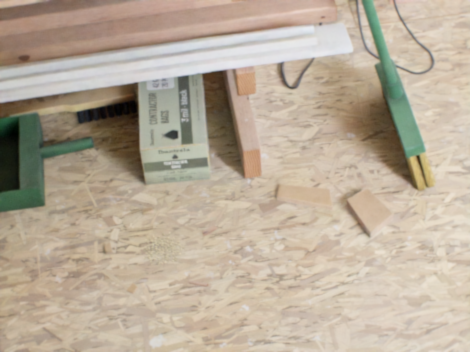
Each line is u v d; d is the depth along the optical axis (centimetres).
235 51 211.2
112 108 245.7
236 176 233.0
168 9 219.4
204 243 221.1
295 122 242.9
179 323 208.2
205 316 208.9
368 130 240.0
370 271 214.0
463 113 242.1
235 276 215.0
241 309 209.6
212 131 242.5
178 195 230.2
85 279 216.5
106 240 223.0
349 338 203.7
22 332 208.6
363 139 238.3
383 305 208.3
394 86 222.4
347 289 211.3
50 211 229.2
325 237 220.4
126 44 217.9
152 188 232.0
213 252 219.4
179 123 229.1
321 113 244.4
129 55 212.4
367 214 221.4
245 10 219.0
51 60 214.2
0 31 217.0
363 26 264.0
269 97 248.8
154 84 237.7
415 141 219.2
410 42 259.2
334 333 204.6
